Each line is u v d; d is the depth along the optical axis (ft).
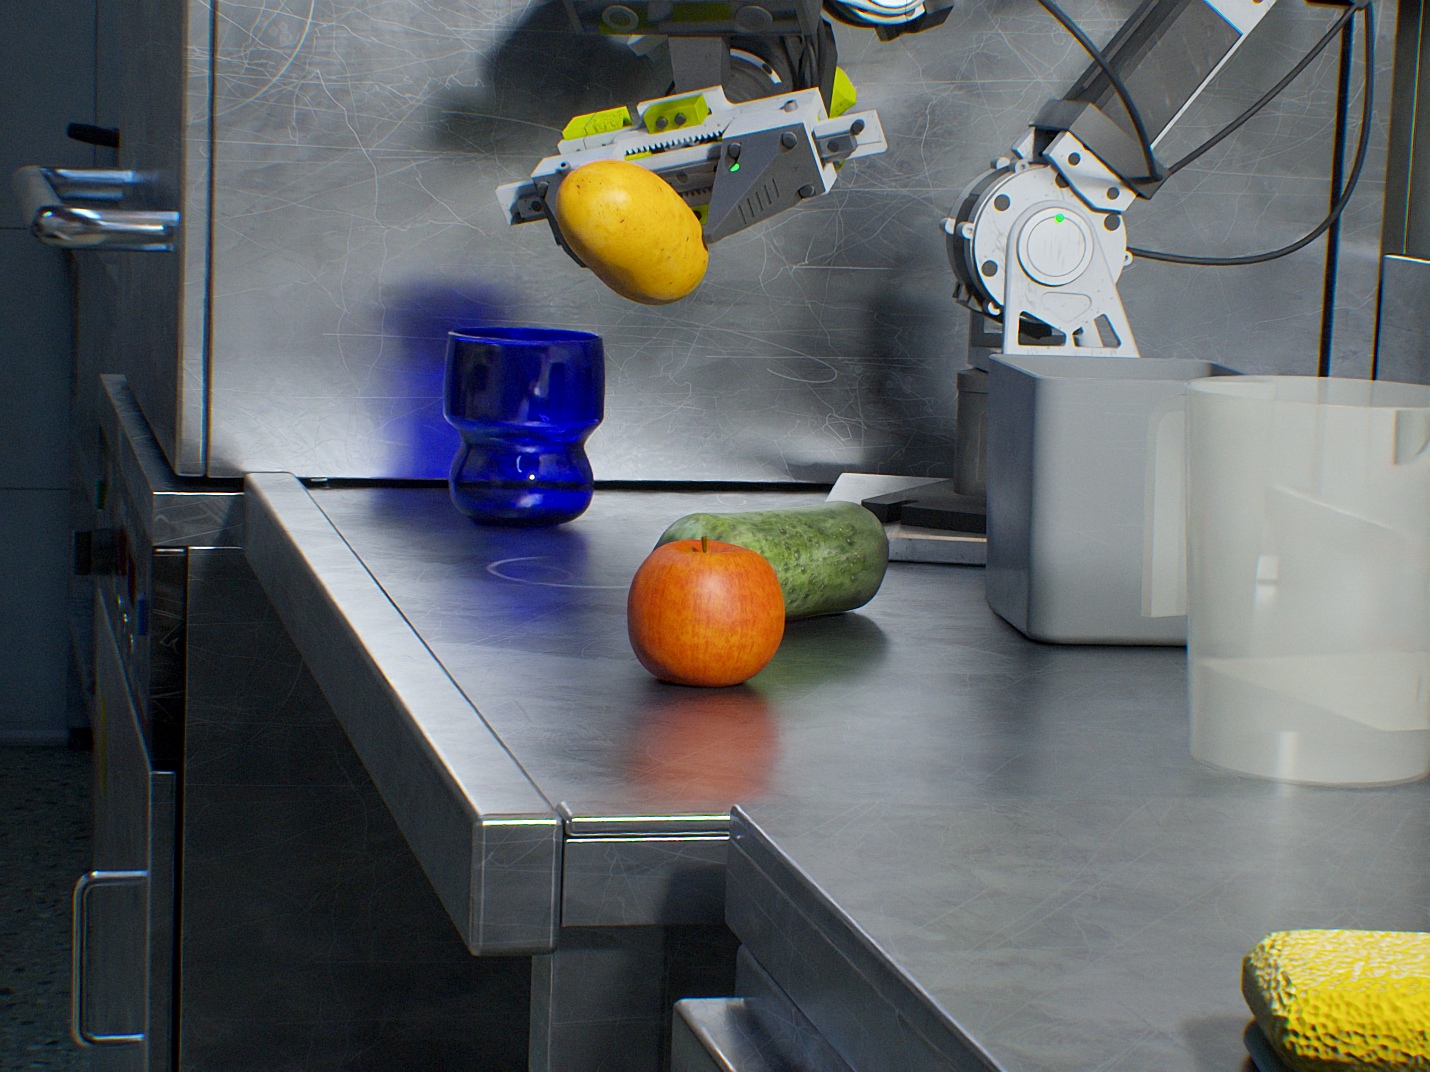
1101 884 3.169
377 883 6.341
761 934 3.310
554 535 5.705
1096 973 2.858
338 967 6.350
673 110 5.353
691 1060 3.271
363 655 4.434
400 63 6.112
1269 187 6.537
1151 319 6.524
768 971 3.286
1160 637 4.837
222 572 6.179
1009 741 4.139
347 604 4.778
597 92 6.204
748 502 6.221
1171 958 2.916
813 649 4.720
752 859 3.354
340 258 6.144
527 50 6.162
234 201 6.083
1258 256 6.006
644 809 3.574
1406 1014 2.472
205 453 6.149
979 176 5.883
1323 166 6.556
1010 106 6.391
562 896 3.552
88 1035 6.415
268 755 6.254
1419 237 6.640
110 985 7.505
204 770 6.231
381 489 6.192
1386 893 3.179
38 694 16.963
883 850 3.268
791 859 3.221
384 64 6.106
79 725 16.821
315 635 4.979
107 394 7.762
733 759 3.968
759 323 6.345
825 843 3.287
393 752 4.128
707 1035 3.235
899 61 6.327
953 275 6.418
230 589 6.188
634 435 6.324
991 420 5.040
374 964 6.365
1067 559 4.793
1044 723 4.260
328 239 6.133
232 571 6.183
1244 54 6.482
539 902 3.543
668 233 5.057
